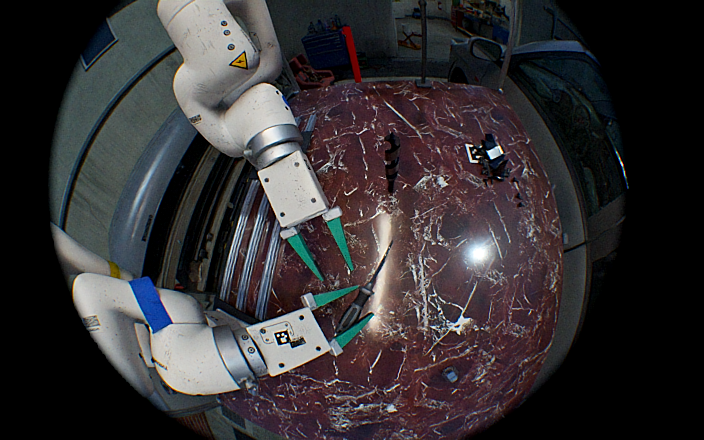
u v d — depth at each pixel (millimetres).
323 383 208
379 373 205
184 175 893
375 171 438
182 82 126
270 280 352
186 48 102
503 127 400
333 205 420
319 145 529
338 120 568
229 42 122
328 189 445
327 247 373
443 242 315
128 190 547
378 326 265
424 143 444
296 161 206
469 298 240
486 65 658
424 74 529
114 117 572
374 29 2185
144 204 585
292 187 207
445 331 221
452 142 424
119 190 737
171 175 766
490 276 245
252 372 85
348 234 377
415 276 298
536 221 248
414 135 465
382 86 621
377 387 184
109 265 75
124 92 599
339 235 220
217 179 1557
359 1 1738
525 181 304
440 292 267
